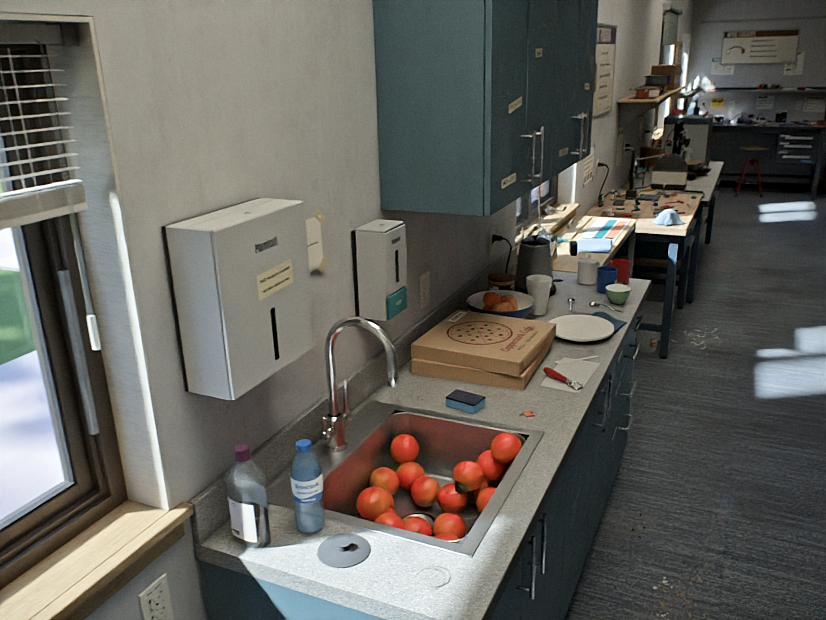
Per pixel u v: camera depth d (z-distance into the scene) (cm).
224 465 157.5
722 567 274.1
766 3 924.2
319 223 179.6
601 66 466.0
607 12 466.5
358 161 195.4
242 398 160.6
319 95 174.5
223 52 142.0
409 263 233.2
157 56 126.7
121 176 122.6
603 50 465.9
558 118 251.4
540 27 219.1
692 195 520.6
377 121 202.5
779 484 324.8
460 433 197.4
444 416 199.7
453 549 145.9
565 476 209.8
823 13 902.5
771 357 457.1
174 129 132.5
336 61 179.6
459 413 201.7
